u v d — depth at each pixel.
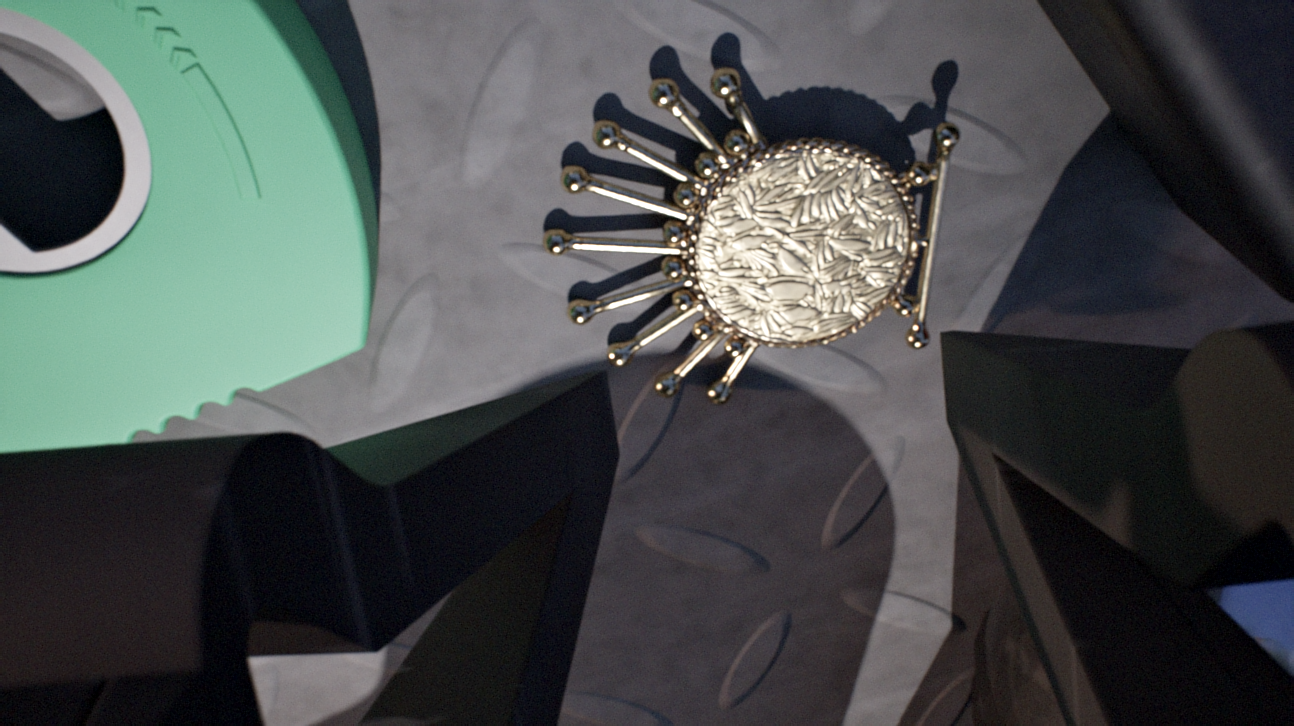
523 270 0.202
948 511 0.237
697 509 0.231
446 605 0.110
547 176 0.194
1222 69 0.147
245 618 0.064
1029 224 0.207
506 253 0.200
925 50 0.189
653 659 0.250
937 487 0.234
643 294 0.202
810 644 0.252
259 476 0.066
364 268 0.182
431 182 0.193
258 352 0.187
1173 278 0.215
